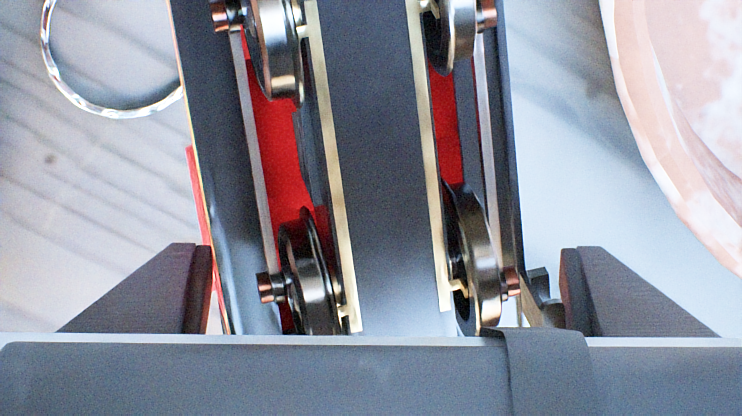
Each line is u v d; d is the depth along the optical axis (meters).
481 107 0.203
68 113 0.307
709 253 0.348
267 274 0.213
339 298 0.209
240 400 0.142
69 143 0.309
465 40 0.191
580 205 0.338
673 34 0.326
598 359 0.148
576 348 0.147
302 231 0.207
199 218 0.246
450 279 0.209
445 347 0.152
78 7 0.303
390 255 0.206
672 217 0.343
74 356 0.148
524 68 0.327
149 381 0.144
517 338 0.149
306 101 0.200
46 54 0.301
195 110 0.206
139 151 0.312
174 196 0.316
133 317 0.212
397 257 0.206
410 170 0.201
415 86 0.196
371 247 0.205
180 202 0.317
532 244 0.337
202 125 0.208
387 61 0.194
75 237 0.313
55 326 0.317
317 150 0.201
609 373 0.146
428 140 0.200
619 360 0.148
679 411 0.142
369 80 0.195
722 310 0.352
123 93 0.309
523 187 0.333
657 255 0.345
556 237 0.338
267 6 0.185
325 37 0.191
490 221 0.210
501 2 0.208
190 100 0.205
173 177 0.315
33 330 0.316
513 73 0.327
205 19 0.202
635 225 0.342
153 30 0.307
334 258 0.207
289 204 0.227
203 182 0.211
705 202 0.311
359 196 0.201
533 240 0.337
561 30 0.327
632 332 0.209
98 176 0.312
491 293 0.207
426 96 0.197
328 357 0.148
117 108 0.309
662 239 0.344
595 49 0.330
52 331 0.317
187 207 0.317
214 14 0.194
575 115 0.332
